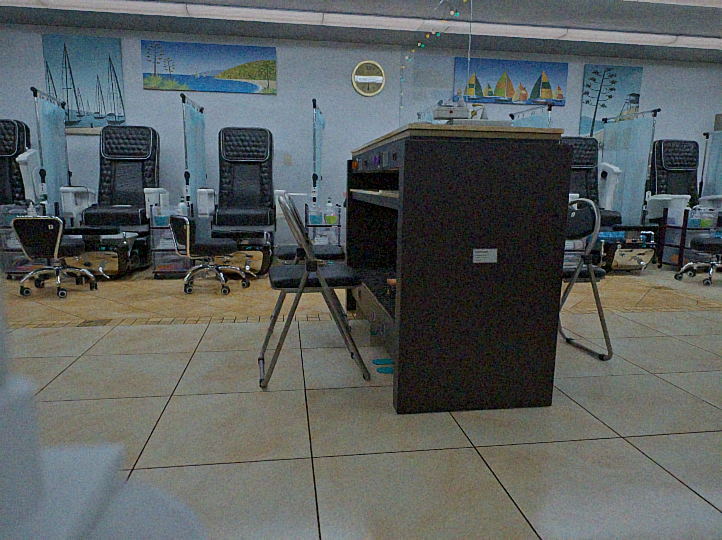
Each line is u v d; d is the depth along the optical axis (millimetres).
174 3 4499
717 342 2843
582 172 5842
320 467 1538
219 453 1609
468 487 1448
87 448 161
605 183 5916
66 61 5289
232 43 5529
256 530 1256
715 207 5961
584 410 1956
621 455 1633
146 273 4680
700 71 6389
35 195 4932
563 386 2187
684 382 2252
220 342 2713
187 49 5439
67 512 130
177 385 2140
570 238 2485
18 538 121
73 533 125
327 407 1949
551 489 1444
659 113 6404
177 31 5380
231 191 5272
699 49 5778
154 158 5200
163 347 2619
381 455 1611
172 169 5660
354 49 5728
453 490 1432
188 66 5469
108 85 5386
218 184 5760
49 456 156
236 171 5278
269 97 5681
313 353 2562
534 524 1293
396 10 4626
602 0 4301
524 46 5761
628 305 3699
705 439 1745
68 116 5381
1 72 5250
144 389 2091
